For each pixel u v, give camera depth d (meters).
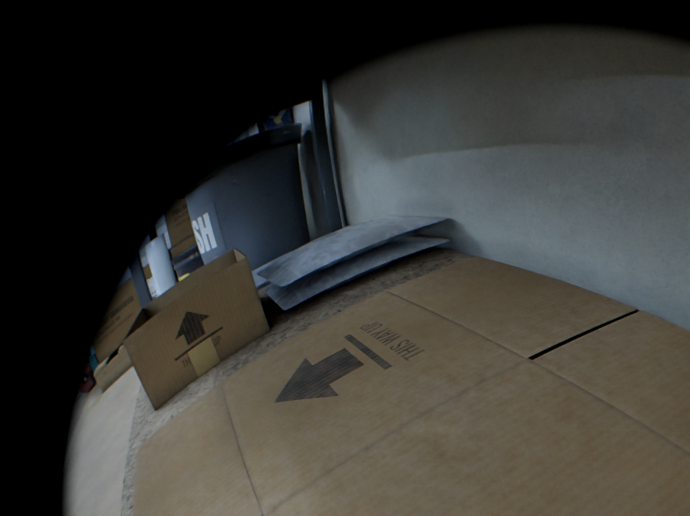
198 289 0.446
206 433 0.357
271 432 0.344
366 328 0.457
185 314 0.452
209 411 0.385
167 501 0.297
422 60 0.440
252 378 0.417
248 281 0.510
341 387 0.378
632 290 0.546
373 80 0.548
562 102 0.390
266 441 0.336
